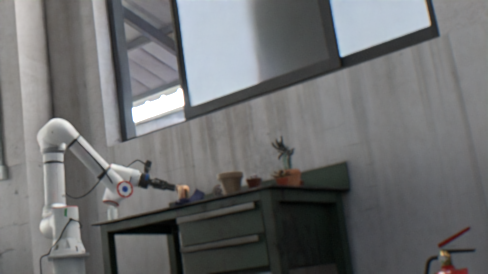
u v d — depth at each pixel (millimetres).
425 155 3191
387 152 3334
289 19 4003
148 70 7539
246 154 3959
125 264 4573
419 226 3175
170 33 6783
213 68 4386
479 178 2992
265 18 4129
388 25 3582
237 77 4240
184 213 3517
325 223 3401
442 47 3179
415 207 3200
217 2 4413
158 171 4446
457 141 3084
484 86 3016
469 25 3092
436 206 3125
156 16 6731
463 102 3081
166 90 7569
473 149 3026
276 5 4079
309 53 3883
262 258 3147
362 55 3668
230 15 4326
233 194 3270
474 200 2998
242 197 3266
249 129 3962
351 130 3491
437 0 3217
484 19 3042
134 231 4033
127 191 3651
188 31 4570
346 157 3496
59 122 3704
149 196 4481
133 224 3771
